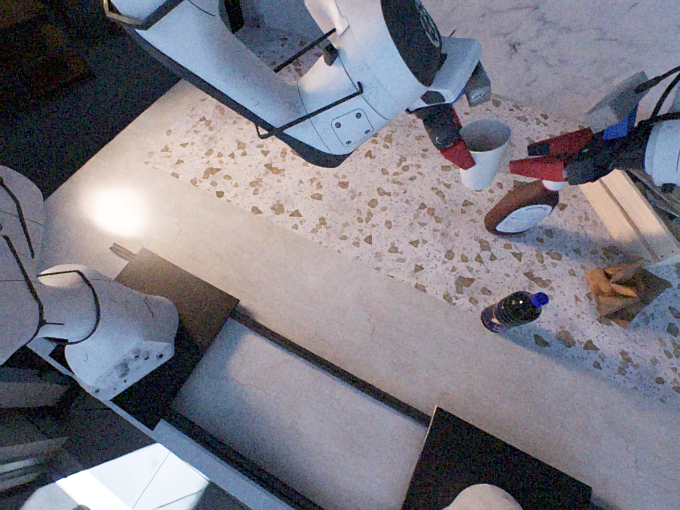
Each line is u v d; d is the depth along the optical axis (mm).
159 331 548
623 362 589
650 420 544
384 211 750
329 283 669
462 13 814
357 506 495
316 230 727
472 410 557
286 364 595
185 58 196
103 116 2087
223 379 584
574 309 637
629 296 600
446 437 515
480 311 637
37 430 1150
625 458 519
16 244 303
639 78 308
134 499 1142
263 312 641
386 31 228
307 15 1023
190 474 1178
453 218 740
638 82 307
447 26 857
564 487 481
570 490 479
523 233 720
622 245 693
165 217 749
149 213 755
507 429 542
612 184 693
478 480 488
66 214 756
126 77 2278
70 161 1906
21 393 1112
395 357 599
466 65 303
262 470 512
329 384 578
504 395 567
